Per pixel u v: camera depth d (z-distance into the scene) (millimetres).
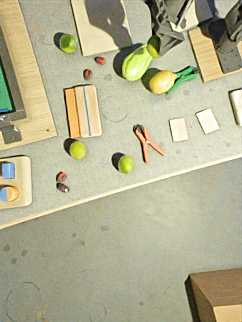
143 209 1534
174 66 756
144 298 1448
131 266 1478
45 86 753
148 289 1456
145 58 691
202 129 717
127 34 764
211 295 1209
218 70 737
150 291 1454
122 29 768
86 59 766
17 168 690
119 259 1486
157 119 728
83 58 767
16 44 764
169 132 720
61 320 1441
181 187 1554
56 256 1497
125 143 716
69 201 689
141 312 1437
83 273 1477
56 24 787
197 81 746
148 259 1482
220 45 721
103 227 1519
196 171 1570
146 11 789
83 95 718
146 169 701
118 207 1539
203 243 1493
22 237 1521
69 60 767
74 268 1483
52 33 782
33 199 693
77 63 764
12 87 702
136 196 1549
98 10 780
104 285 1464
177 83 725
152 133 720
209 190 1547
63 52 771
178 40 532
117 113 734
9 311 1456
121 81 752
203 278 1388
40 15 793
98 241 1506
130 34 766
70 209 1543
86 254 1495
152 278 1465
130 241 1502
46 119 722
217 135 715
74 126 710
